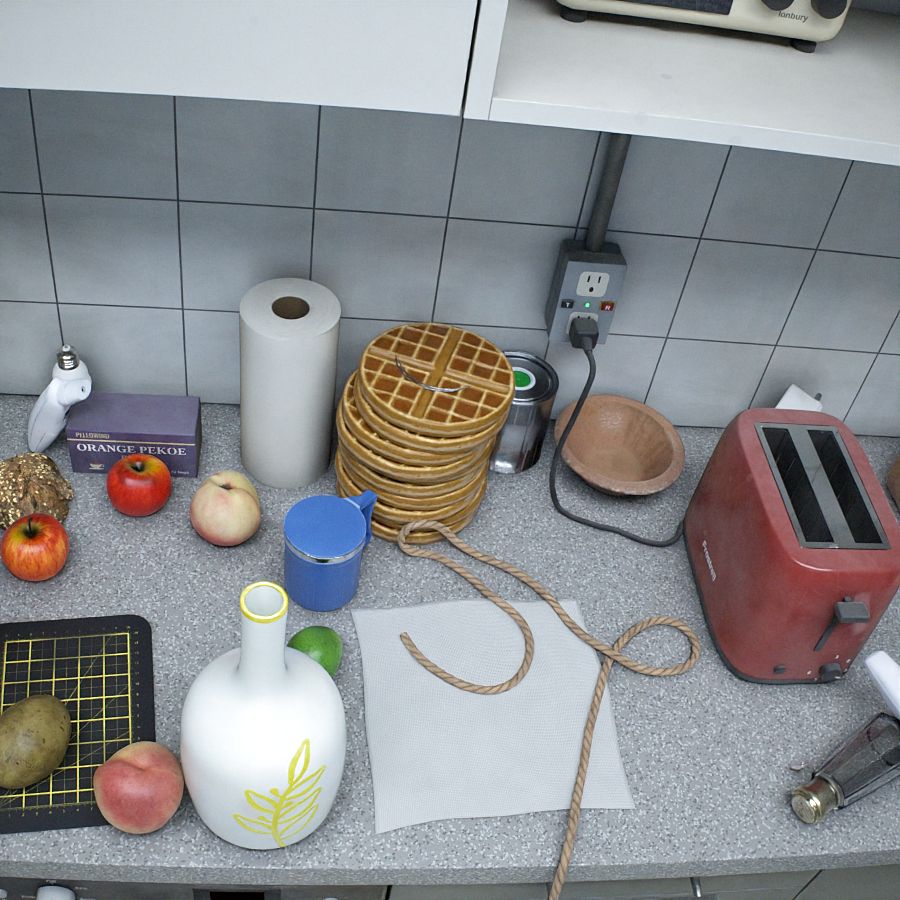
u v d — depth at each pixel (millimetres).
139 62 691
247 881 952
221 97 714
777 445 1188
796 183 1173
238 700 841
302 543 1078
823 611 1056
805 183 1174
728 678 1150
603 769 1049
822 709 1135
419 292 1250
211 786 861
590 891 1127
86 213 1138
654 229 1207
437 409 1125
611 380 1370
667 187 1168
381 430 1129
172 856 927
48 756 924
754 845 1009
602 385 1376
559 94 749
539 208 1178
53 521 1105
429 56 705
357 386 1163
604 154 1133
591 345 1208
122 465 1170
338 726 884
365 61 704
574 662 1139
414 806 995
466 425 1116
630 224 1200
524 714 1085
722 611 1153
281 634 795
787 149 773
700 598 1216
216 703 852
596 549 1262
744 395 1406
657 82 789
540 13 857
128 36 677
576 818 988
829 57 884
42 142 1072
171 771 916
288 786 854
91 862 911
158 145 1087
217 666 884
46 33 669
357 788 1002
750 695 1138
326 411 1214
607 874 995
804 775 1072
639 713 1104
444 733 1057
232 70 701
